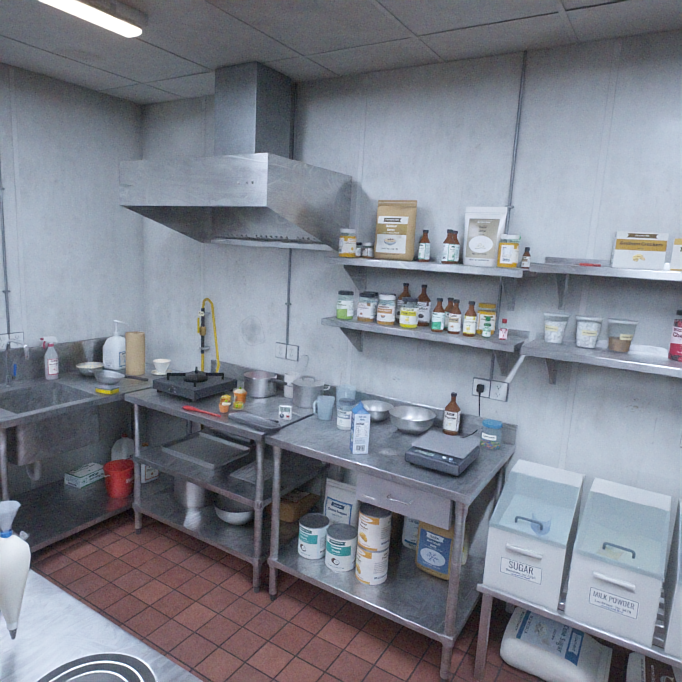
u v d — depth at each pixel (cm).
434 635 225.1
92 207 359.8
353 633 255.2
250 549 285.2
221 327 366.3
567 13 202.8
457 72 260.8
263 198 240.6
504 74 249.4
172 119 367.0
